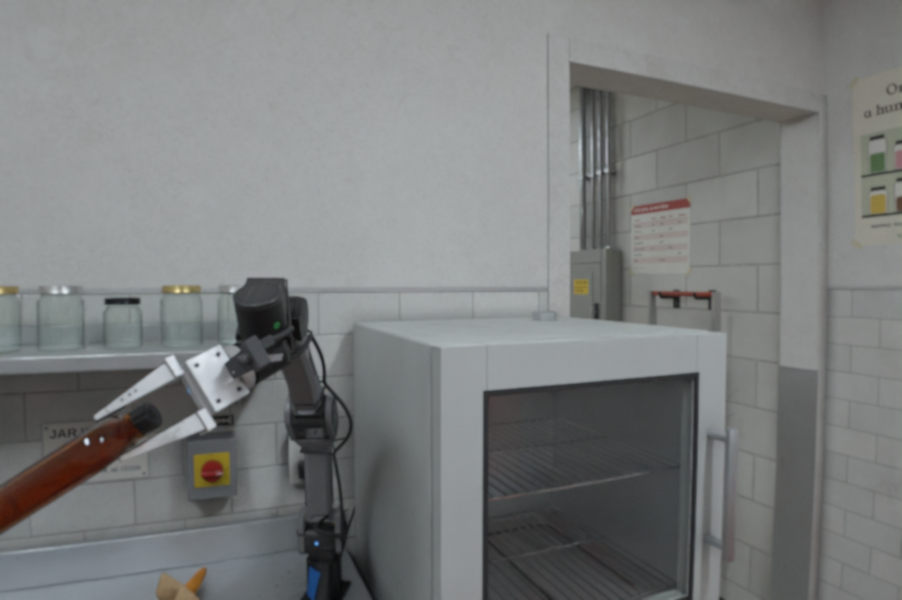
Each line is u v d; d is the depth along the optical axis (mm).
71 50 1133
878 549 1872
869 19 1887
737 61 1866
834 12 2003
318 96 1334
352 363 1375
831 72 2024
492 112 1513
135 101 1184
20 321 993
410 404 954
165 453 1217
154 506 1209
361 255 1382
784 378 2170
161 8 1198
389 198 1407
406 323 1296
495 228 1522
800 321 2109
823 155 2037
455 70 1469
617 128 3159
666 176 2818
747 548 2377
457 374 842
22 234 1108
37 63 1110
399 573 1023
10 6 1087
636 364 973
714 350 1044
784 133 2159
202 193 1240
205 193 1243
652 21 1721
